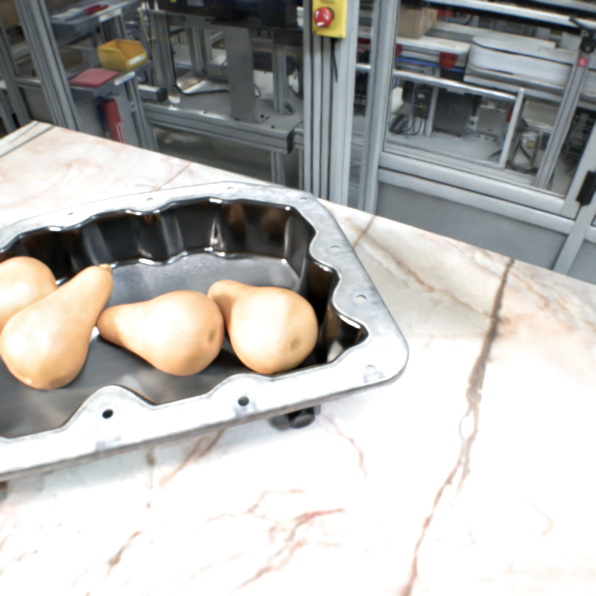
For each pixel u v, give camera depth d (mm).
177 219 465
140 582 280
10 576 279
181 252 490
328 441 349
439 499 317
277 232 464
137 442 279
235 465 337
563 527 299
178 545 297
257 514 312
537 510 309
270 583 281
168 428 286
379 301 357
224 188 468
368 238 515
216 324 370
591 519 302
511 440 346
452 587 277
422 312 439
